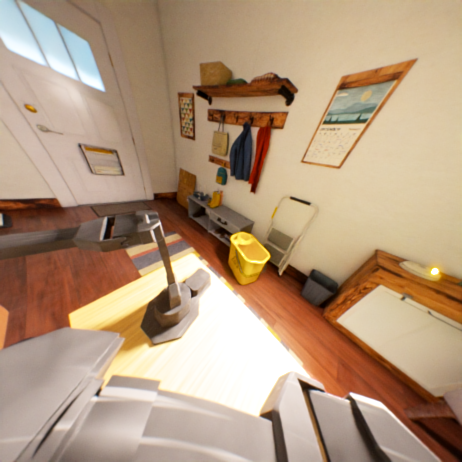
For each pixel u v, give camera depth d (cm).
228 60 170.5
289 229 170.0
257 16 144.7
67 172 219.9
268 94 146.3
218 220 195.3
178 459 10.2
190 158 267.9
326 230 144.9
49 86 189.1
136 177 272.1
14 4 171.0
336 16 114.9
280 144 152.0
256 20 145.7
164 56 238.5
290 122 141.9
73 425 9.2
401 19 100.9
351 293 124.5
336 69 117.7
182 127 256.3
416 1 98.1
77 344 12.1
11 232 179.1
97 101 211.3
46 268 147.4
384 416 15.0
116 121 227.9
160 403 11.0
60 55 188.8
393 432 14.5
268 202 178.9
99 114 215.6
